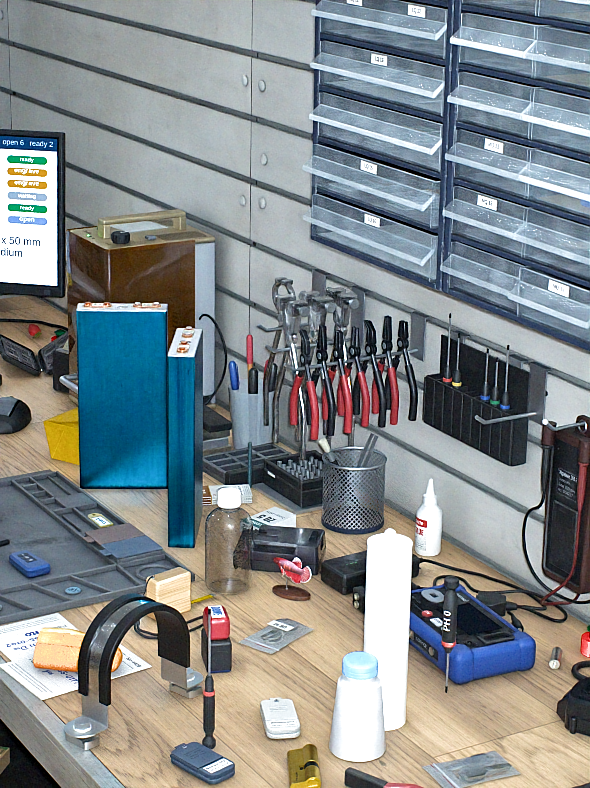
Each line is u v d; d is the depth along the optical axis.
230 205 2.933
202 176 3.003
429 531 2.458
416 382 2.551
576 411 2.230
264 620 2.269
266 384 2.775
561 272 1.978
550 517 2.191
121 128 3.249
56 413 3.019
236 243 2.934
